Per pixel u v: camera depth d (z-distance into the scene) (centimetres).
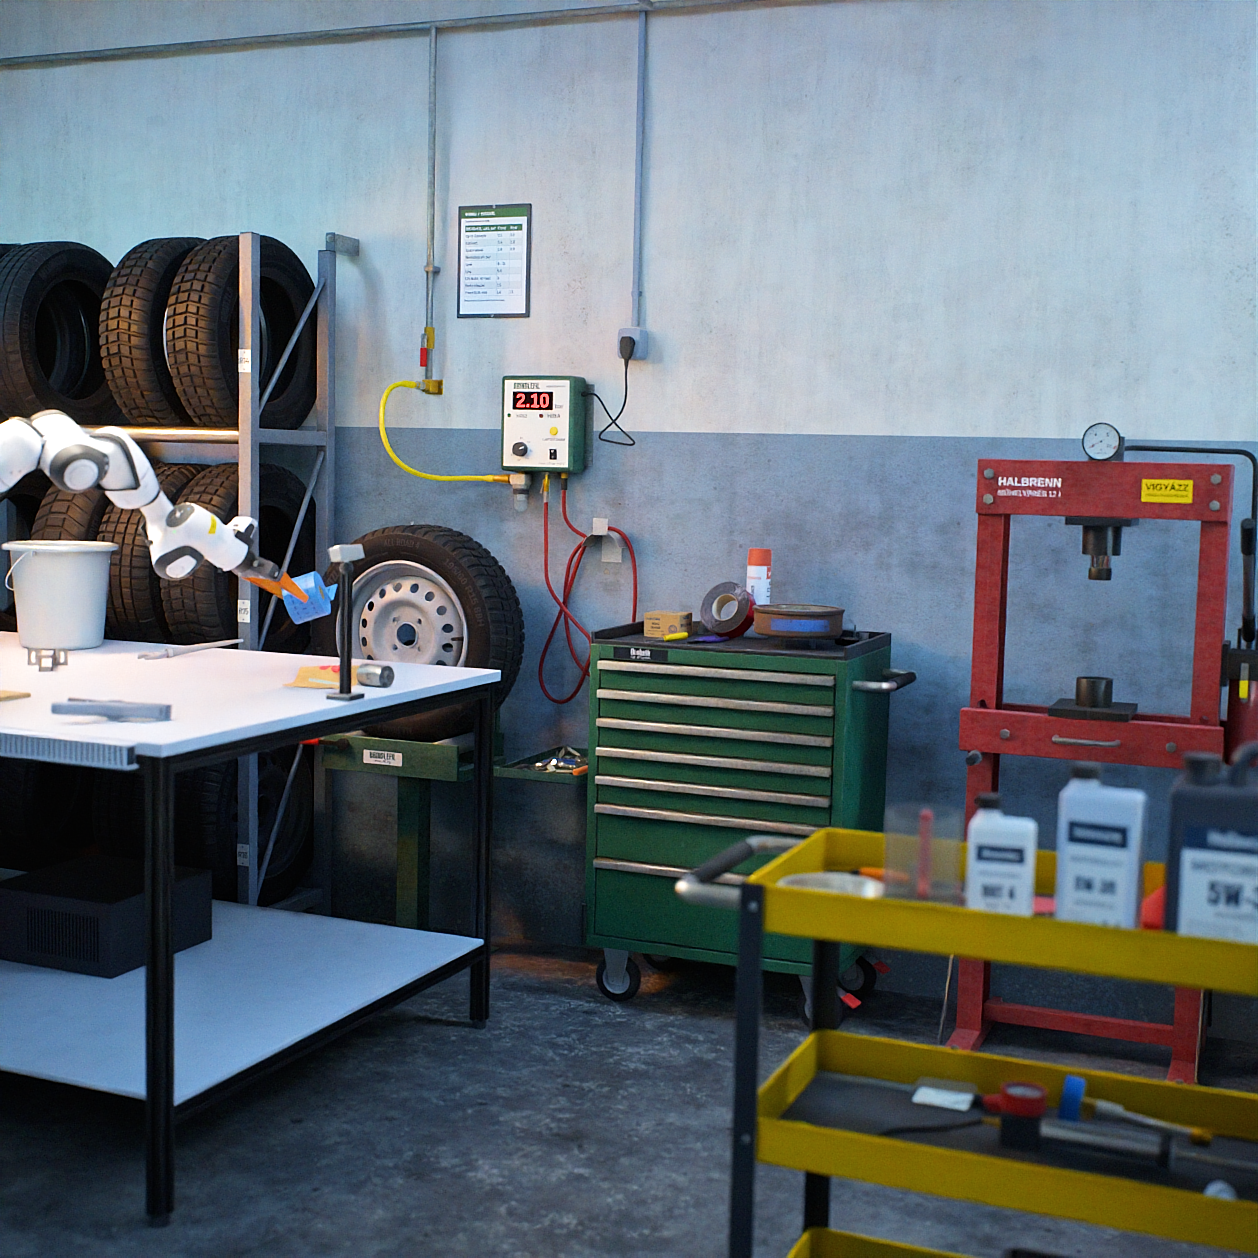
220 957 395.8
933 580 445.2
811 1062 260.5
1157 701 426.0
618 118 468.9
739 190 457.3
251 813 468.1
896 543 448.2
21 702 341.5
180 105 523.1
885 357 445.6
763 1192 328.5
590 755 435.0
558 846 492.8
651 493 473.5
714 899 228.8
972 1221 318.0
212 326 452.0
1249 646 400.0
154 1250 298.2
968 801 411.3
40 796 553.3
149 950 302.7
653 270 468.3
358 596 471.5
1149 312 419.7
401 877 474.7
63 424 345.3
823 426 453.4
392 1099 371.5
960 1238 310.8
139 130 529.5
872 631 448.7
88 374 527.2
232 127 516.5
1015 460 397.4
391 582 467.2
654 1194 326.2
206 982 376.7
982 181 432.7
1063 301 427.3
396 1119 360.3
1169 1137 227.7
